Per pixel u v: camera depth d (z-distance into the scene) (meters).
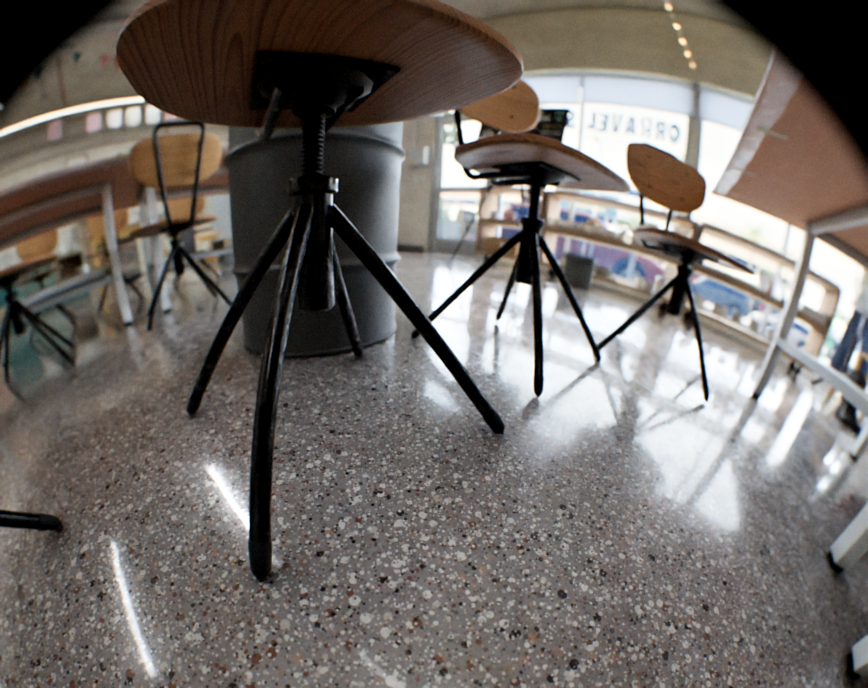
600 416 0.565
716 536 0.313
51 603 0.172
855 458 0.478
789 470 0.434
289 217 0.308
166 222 0.824
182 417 0.489
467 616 0.257
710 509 0.357
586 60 1.563
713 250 0.511
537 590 0.278
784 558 0.256
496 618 0.255
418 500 0.375
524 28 1.677
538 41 1.727
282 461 0.416
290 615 0.244
